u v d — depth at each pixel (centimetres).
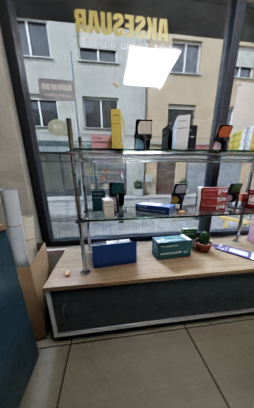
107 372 56.0
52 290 55.1
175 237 77.1
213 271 62.9
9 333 41.4
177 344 65.2
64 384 52.8
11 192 51.4
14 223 54.4
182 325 73.7
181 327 72.7
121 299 62.6
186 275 60.9
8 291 41.9
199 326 73.2
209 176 94.7
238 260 71.2
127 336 69.0
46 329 68.7
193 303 68.5
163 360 59.5
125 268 66.0
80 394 50.3
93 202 69.5
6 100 65.0
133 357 60.6
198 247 79.8
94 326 65.0
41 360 60.0
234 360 59.1
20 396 44.7
